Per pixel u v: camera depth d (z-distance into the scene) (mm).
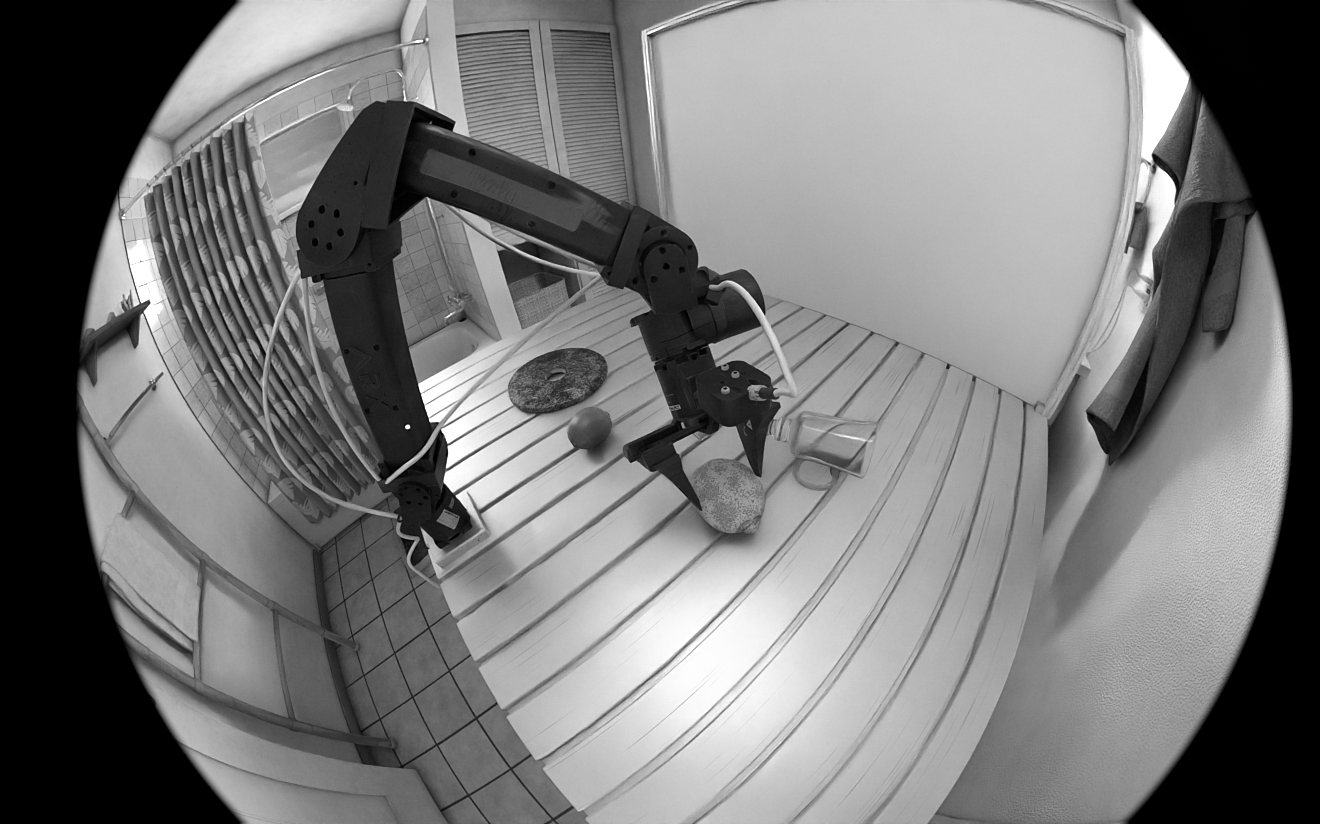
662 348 307
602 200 216
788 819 151
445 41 669
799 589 318
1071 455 626
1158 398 268
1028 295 409
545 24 997
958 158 382
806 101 507
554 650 281
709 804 172
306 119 678
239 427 656
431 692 743
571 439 463
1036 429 435
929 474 406
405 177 151
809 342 680
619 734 220
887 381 567
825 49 405
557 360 672
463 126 968
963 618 255
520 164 180
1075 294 333
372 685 700
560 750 211
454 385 663
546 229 214
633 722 229
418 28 597
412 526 1268
